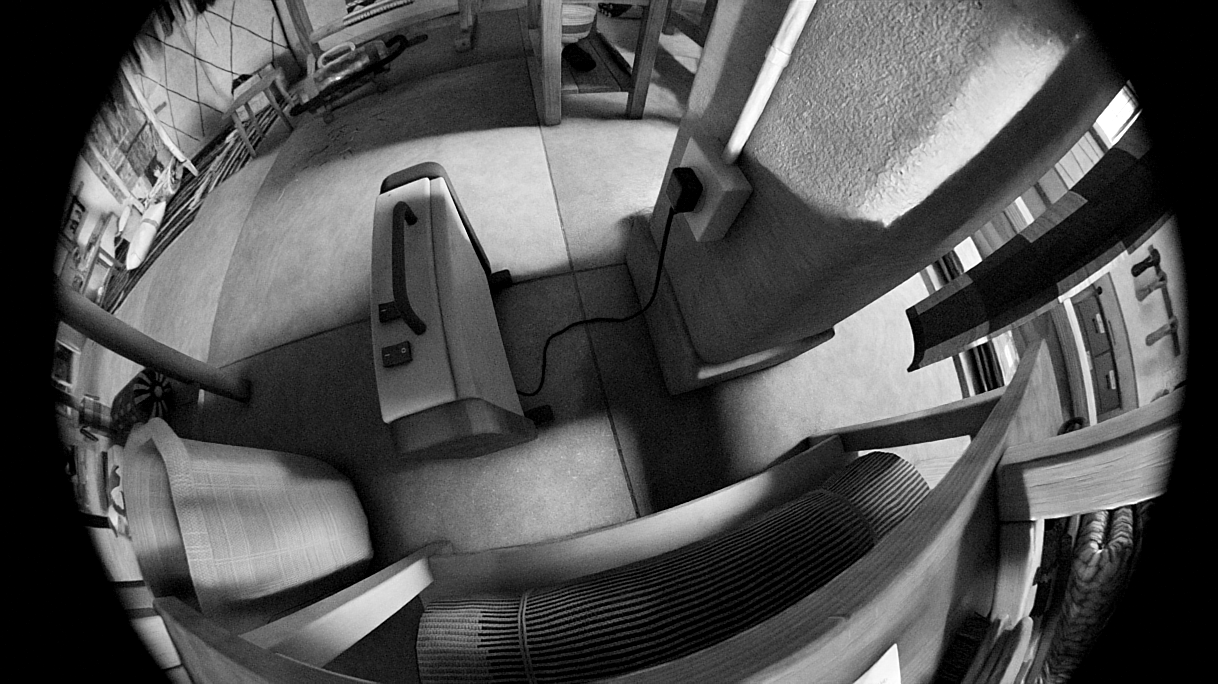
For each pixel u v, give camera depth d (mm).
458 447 296
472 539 472
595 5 951
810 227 212
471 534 475
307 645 86
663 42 1320
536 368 605
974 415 237
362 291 611
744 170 267
